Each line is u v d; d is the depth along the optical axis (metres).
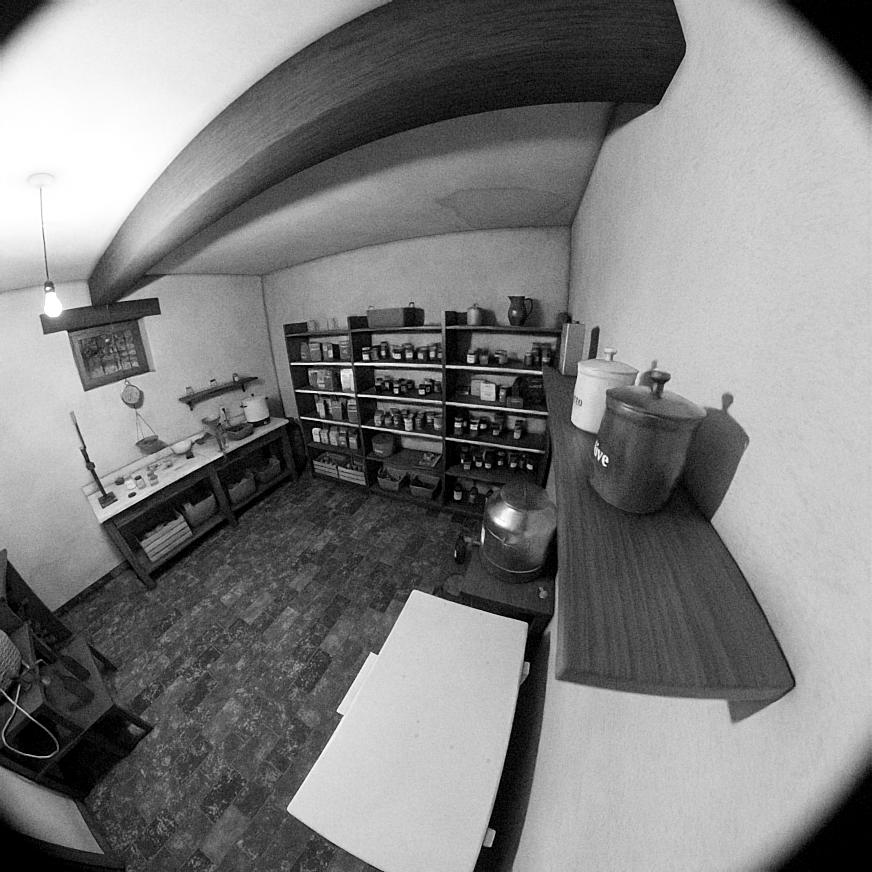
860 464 0.076
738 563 0.193
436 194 1.339
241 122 0.478
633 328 0.610
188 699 1.085
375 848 0.320
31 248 0.649
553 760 0.450
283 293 3.030
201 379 2.614
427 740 0.590
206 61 0.301
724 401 0.260
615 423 0.294
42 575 1.188
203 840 0.439
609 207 0.750
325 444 3.318
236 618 1.683
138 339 2.067
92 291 1.389
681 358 0.376
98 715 0.619
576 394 0.538
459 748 0.563
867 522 0.063
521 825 0.391
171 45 0.216
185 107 0.420
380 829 0.366
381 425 2.809
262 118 0.456
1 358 0.908
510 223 1.794
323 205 1.375
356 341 2.562
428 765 0.524
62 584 1.336
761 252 0.169
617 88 0.283
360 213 1.571
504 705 0.667
